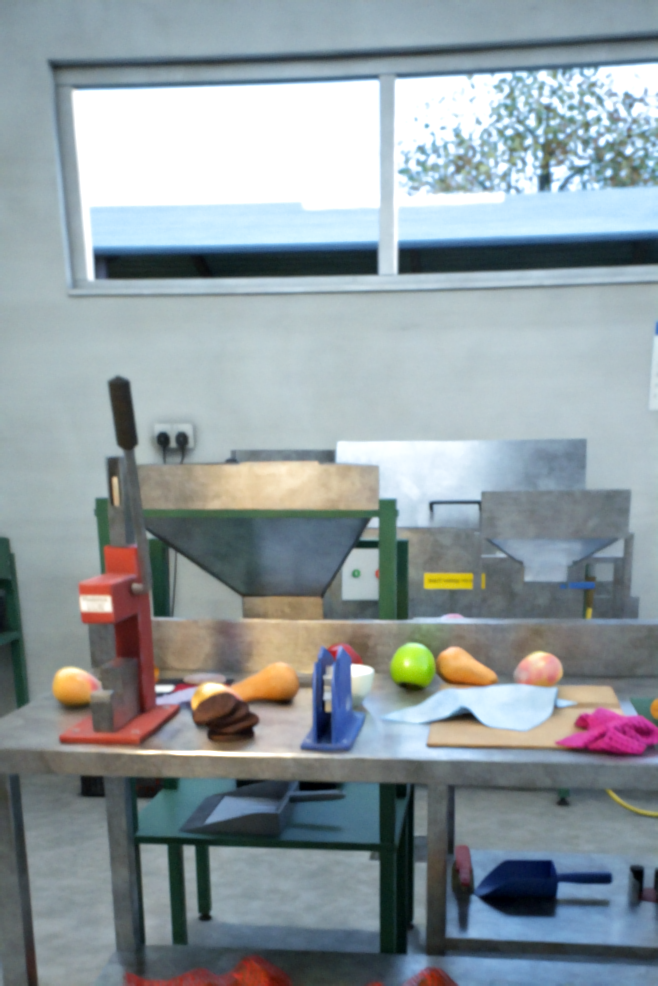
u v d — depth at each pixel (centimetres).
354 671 190.7
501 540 220.5
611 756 155.6
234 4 402.7
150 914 305.1
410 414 432.4
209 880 298.8
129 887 225.6
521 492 214.0
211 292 427.8
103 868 338.8
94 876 332.6
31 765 163.1
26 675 473.3
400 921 267.8
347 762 157.4
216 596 461.0
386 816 227.0
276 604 255.7
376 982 198.2
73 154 427.9
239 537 226.9
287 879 328.6
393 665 195.7
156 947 231.1
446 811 227.0
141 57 411.1
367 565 372.1
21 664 468.5
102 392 443.9
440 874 230.9
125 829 222.1
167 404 442.2
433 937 235.0
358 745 162.4
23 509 460.4
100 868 338.8
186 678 206.4
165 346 436.3
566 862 276.0
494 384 426.0
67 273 434.5
